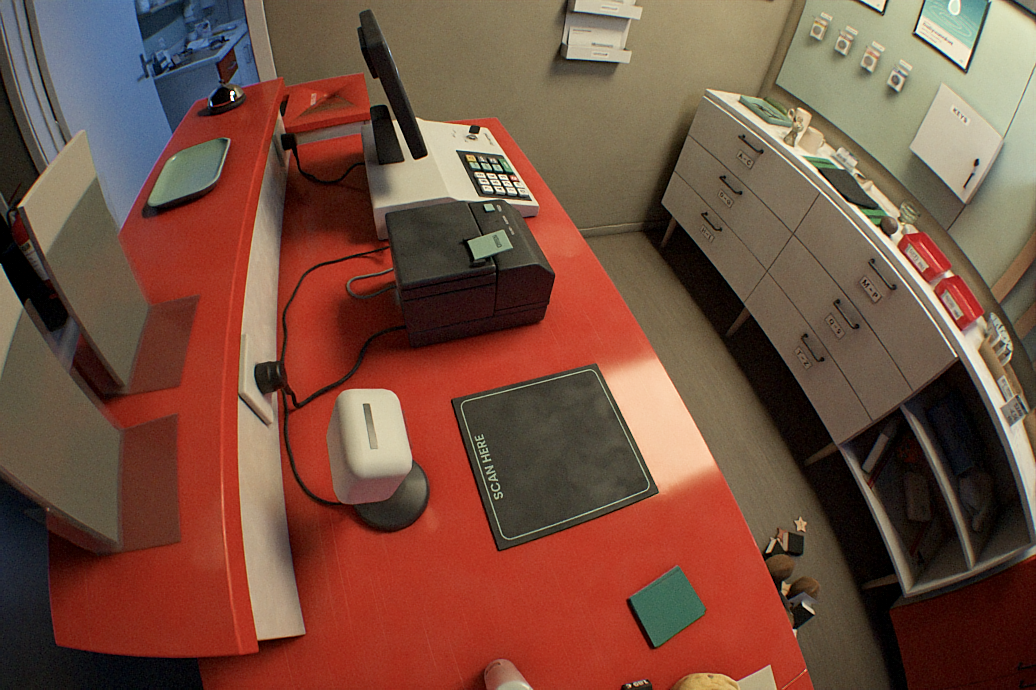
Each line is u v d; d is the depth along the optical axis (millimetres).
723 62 1404
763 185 1307
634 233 2189
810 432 1549
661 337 1778
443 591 396
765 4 1156
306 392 515
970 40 432
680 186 1758
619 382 561
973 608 563
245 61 2179
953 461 807
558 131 1548
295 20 899
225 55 1777
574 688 344
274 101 643
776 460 1466
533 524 442
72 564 197
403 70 1163
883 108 985
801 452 1491
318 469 459
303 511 428
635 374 571
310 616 364
